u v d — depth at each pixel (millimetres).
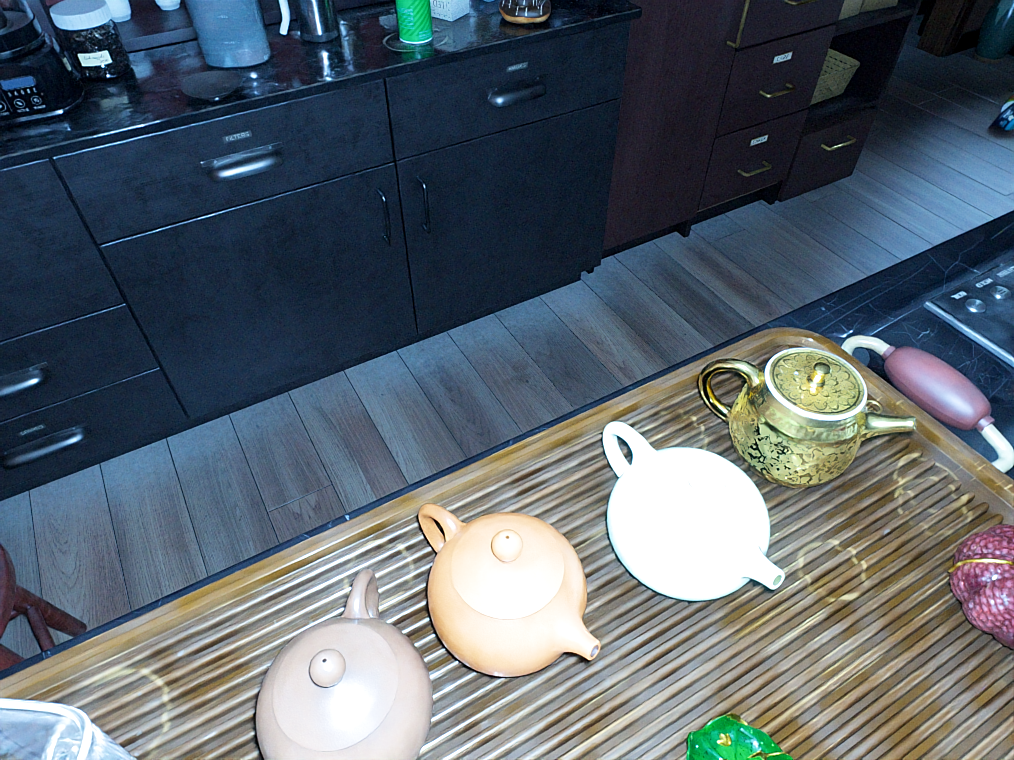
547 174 1654
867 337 652
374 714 334
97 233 1219
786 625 442
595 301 2013
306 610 444
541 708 408
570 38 1444
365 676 341
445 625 383
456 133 1454
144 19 1373
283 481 1589
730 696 408
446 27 1398
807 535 479
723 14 1683
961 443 533
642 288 2052
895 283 749
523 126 1530
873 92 2271
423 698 357
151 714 407
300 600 452
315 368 1683
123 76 1249
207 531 1502
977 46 3103
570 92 1533
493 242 1709
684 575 408
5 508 1544
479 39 1356
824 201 2361
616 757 386
